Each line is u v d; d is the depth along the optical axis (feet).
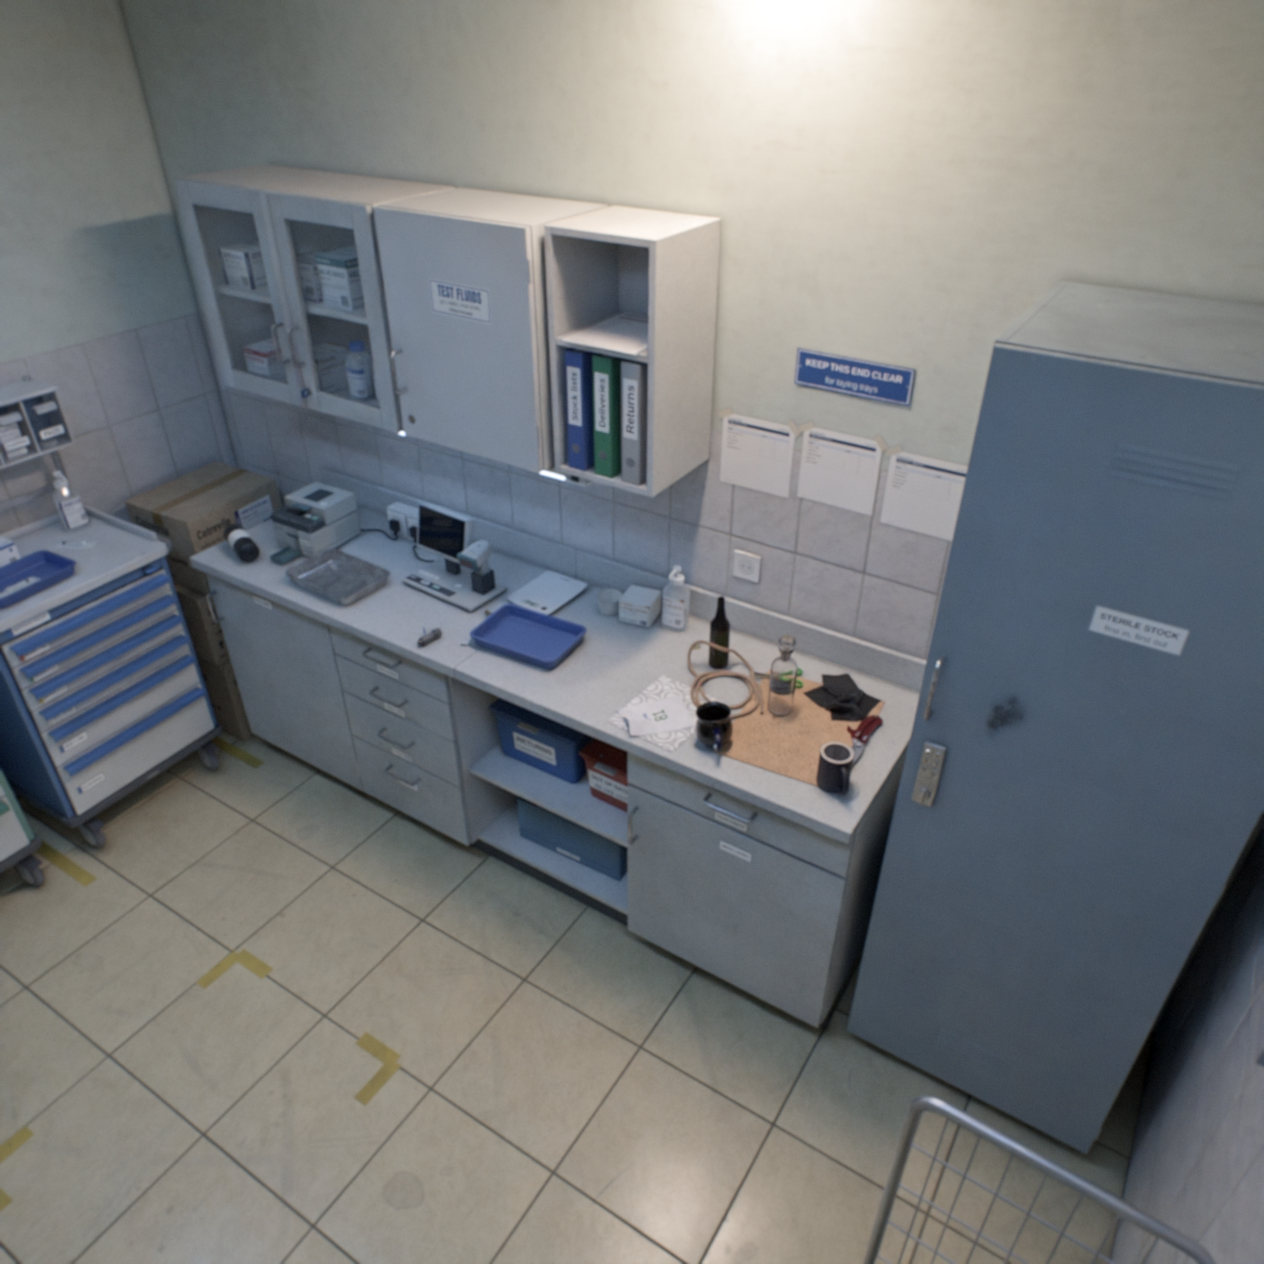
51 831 11.209
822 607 8.815
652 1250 7.482
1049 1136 8.247
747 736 8.071
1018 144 6.231
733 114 7.125
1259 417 4.741
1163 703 5.699
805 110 6.838
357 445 11.327
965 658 6.284
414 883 10.576
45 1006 9.272
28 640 9.406
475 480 10.514
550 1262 7.408
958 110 6.323
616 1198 7.804
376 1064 8.775
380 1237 7.555
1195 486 5.043
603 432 7.967
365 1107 8.434
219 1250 7.480
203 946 9.858
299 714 11.254
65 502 10.487
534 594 9.879
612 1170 7.990
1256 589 5.123
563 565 10.286
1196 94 5.639
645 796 8.471
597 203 8.091
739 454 8.508
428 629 9.437
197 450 12.331
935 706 6.590
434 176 8.872
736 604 9.248
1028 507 5.579
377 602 9.854
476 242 7.564
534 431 8.184
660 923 9.277
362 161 9.250
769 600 9.109
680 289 7.347
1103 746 6.045
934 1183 7.915
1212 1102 6.030
